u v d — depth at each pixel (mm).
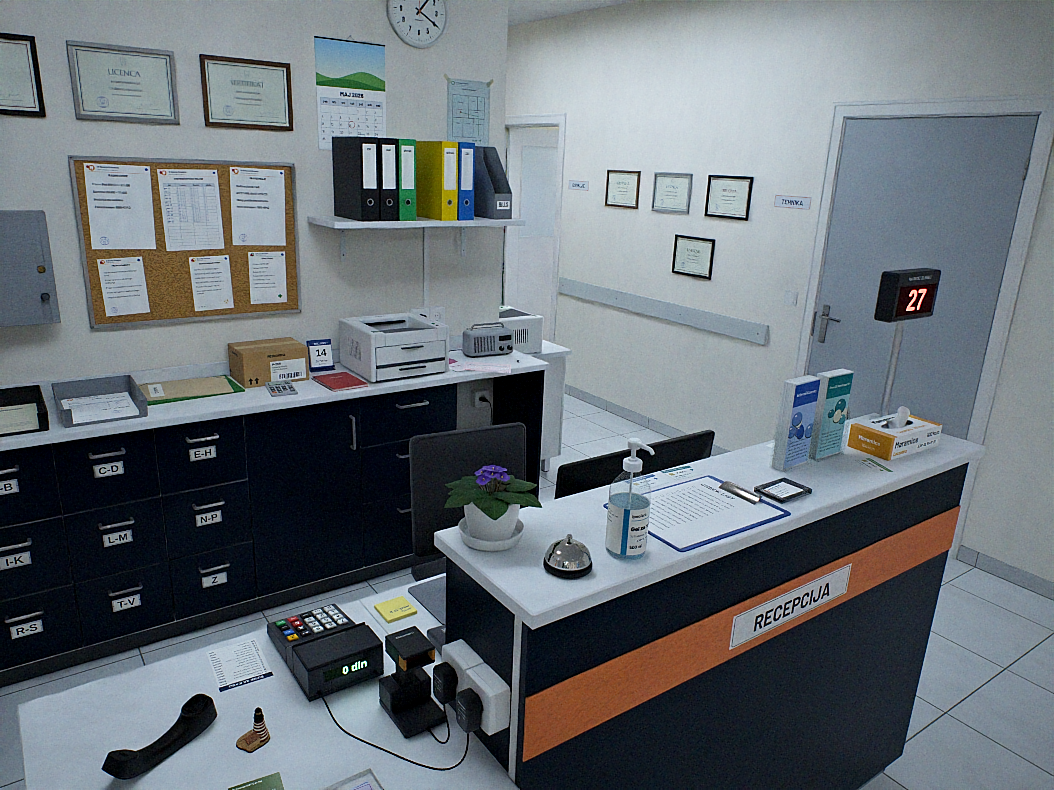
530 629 1225
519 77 6054
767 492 1641
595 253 5602
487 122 3517
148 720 1439
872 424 1948
